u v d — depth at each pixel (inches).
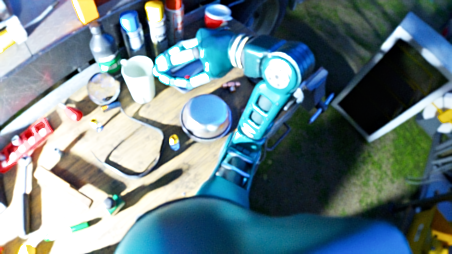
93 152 23.46
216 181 12.73
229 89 26.89
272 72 11.05
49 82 23.55
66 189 20.07
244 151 18.44
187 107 22.61
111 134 24.38
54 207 20.83
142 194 21.52
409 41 32.85
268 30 62.96
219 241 3.75
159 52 28.39
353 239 2.92
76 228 19.34
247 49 11.60
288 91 11.26
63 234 19.17
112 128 24.70
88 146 23.78
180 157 23.15
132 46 24.99
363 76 47.95
